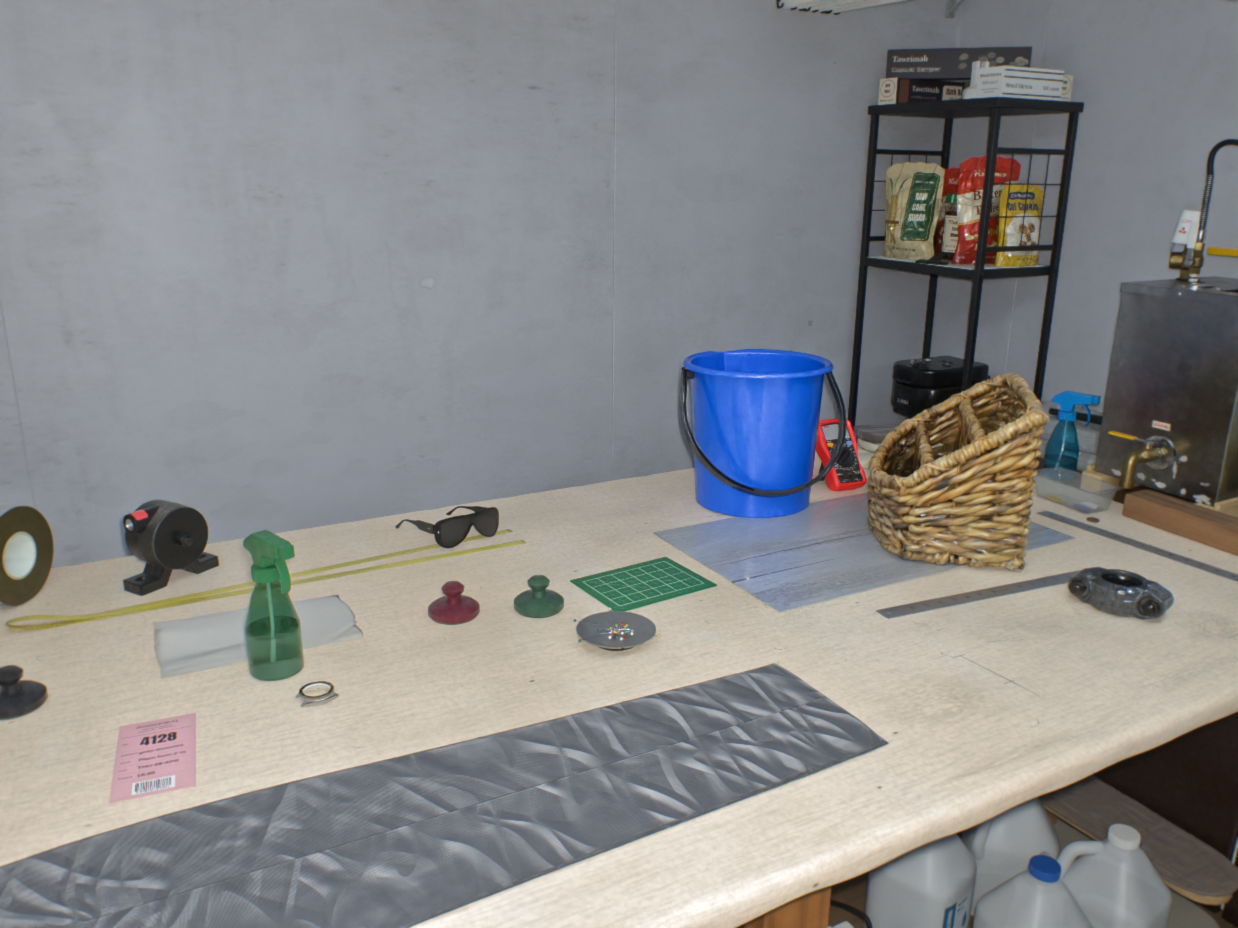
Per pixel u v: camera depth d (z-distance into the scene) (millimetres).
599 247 2218
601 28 2085
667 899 843
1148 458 1806
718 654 1271
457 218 2045
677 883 861
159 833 902
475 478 2221
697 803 957
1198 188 2052
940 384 2438
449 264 2062
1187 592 1469
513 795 965
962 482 1512
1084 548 1641
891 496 1580
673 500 1863
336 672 1216
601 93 2124
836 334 2616
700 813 945
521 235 2122
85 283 1750
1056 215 2299
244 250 1864
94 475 1840
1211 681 1210
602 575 1508
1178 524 1697
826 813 957
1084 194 2290
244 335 1904
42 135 1661
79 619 1348
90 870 852
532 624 1350
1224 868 1604
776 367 1903
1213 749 1644
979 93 2159
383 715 1122
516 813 937
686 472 2035
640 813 940
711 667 1238
